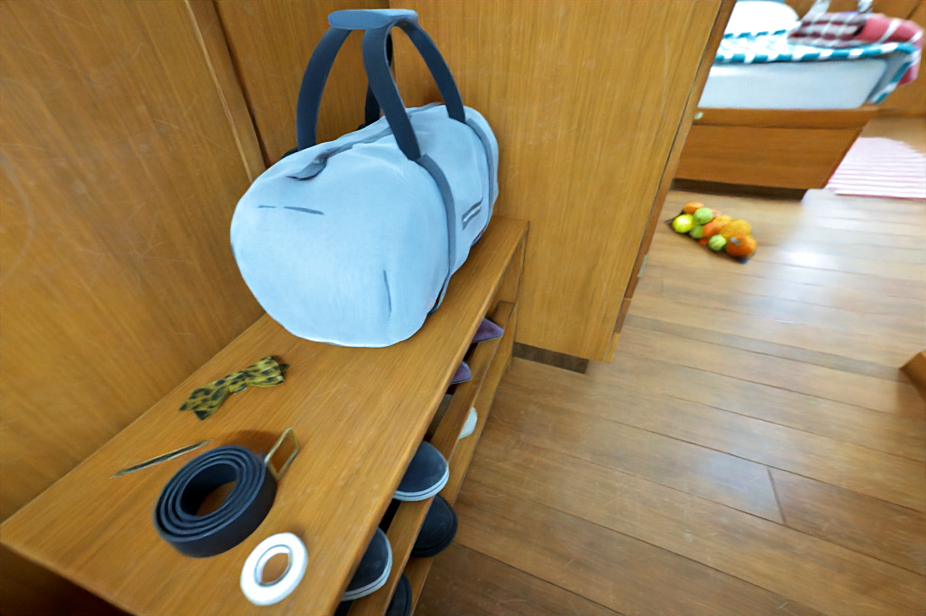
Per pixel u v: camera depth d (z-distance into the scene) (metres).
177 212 0.454
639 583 0.704
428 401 0.459
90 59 0.361
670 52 0.621
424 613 0.673
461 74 0.750
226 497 0.372
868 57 1.771
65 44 0.345
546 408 1.009
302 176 0.383
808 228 1.769
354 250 0.370
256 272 0.414
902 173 2.225
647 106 0.672
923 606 0.694
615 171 0.751
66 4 0.343
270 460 0.402
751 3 2.756
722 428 0.953
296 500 0.369
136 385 0.453
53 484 0.404
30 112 0.334
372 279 0.389
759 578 0.712
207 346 0.529
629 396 1.034
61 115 0.350
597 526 0.779
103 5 0.363
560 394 1.043
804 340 1.195
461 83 0.759
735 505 0.810
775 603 0.686
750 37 2.303
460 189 0.504
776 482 0.848
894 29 1.656
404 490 0.568
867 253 1.587
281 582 0.310
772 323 1.259
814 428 0.953
